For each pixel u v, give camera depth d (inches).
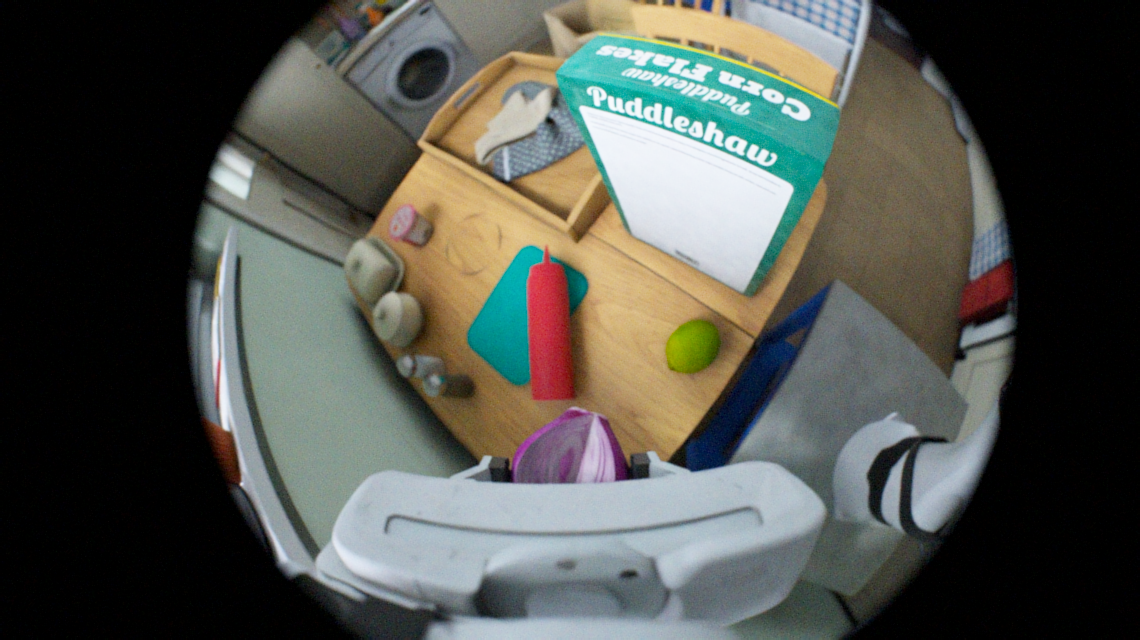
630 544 3.80
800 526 3.02
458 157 23.15
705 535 3.81
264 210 21.21
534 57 22.55
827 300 16.79
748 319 16.01
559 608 2.89
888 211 40.03
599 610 2.94
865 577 10.85
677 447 15.52
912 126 40.08
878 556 11.13
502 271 19.99
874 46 45.81
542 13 61.26
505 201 21.18
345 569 2.41
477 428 18.24
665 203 12.15
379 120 50.82
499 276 19.97
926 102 38.92
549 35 69.83
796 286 42.55
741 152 6.98
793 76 16.08
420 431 18.78
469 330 19.56
